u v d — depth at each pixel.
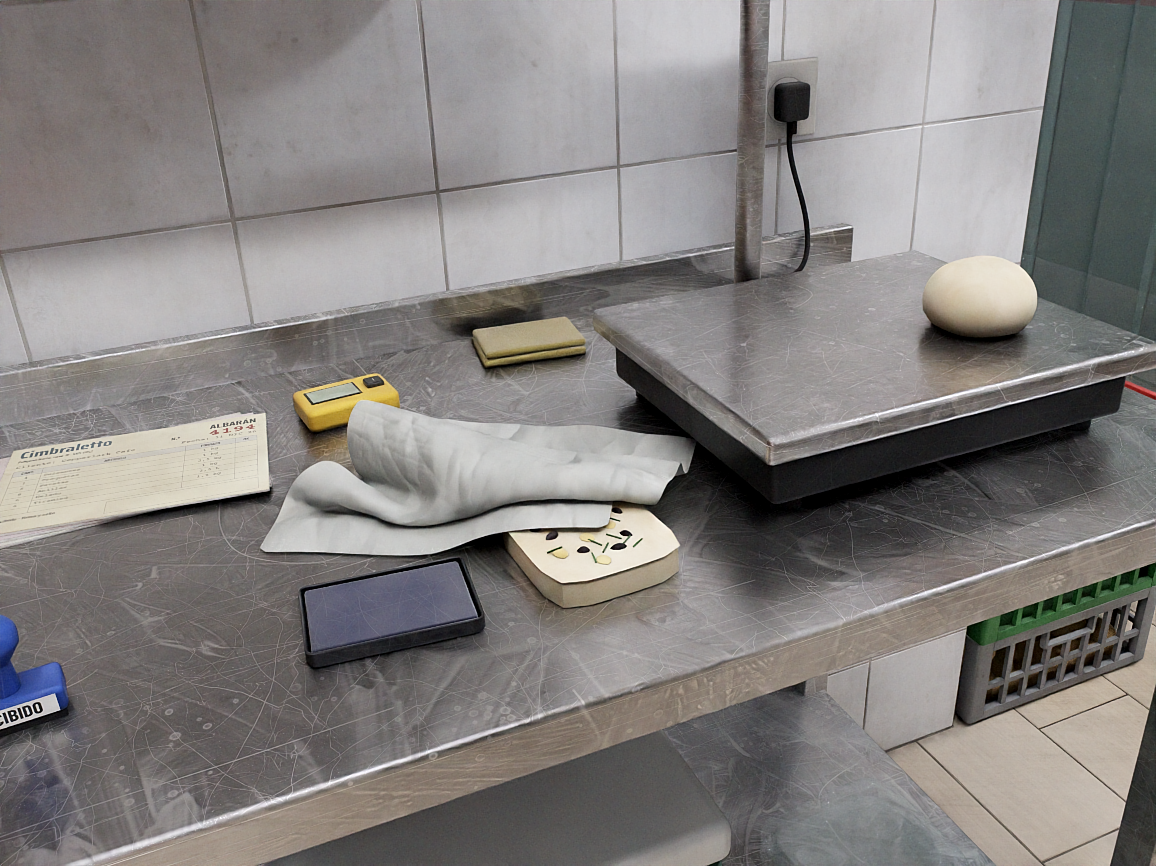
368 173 1.038
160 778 0.559
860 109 1.231
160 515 0.809
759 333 0.881
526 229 1.127
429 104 1.036
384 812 0.571
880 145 1.262
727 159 1.188
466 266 1.117
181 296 1.015
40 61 0.894
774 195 1.231
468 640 0.653
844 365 0.814
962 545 0.724
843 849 1.267
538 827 0.873
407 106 1.027
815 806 1.329
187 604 0.701
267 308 1.052
